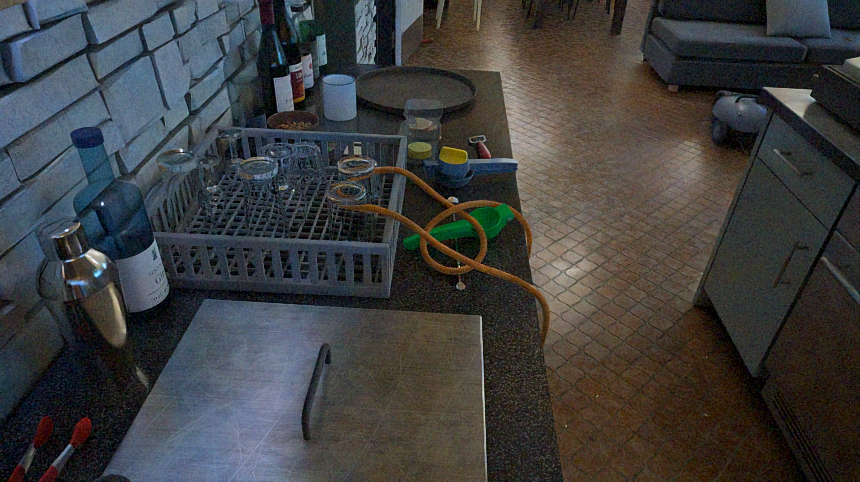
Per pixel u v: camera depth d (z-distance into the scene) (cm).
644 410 185.4
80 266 63.9
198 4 112.1
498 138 140.8
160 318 82.9
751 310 188.7
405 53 471.3
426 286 91.8
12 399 69.2
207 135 111.6
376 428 68.1
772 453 174.2
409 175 101.5
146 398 70.2
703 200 303.1
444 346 79.8
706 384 195.9
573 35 571.6
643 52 497.2
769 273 179.6
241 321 82.1
